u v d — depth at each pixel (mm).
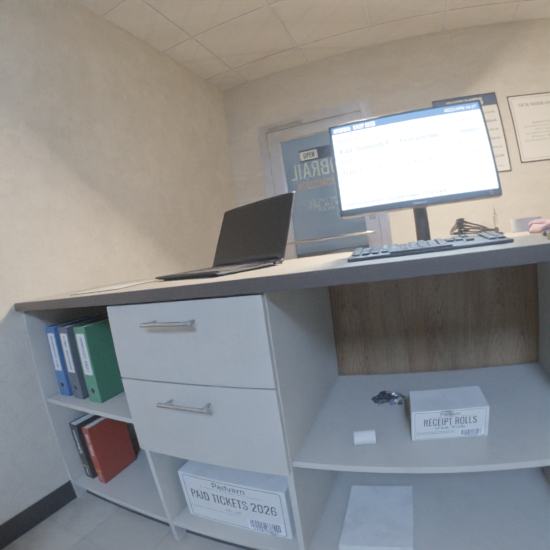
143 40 1997
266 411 762
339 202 1029
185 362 838
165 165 2187
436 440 747
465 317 1102
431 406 775
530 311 1007
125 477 1269
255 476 958
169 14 1786
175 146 2305
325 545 827
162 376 876
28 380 1168
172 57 2296
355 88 2572
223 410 810
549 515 679
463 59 2203
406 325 1189
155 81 2123
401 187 952
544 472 857
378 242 2656
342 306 1275
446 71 2272
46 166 1348
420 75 2357
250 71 2736
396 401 996
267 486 901
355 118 2606
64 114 1439
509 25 2001
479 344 1089
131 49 1896
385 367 1233
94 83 1618
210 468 1024
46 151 1347
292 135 2828
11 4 1088
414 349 1185
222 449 828
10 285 1155
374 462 720
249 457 798
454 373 1105
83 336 1126
